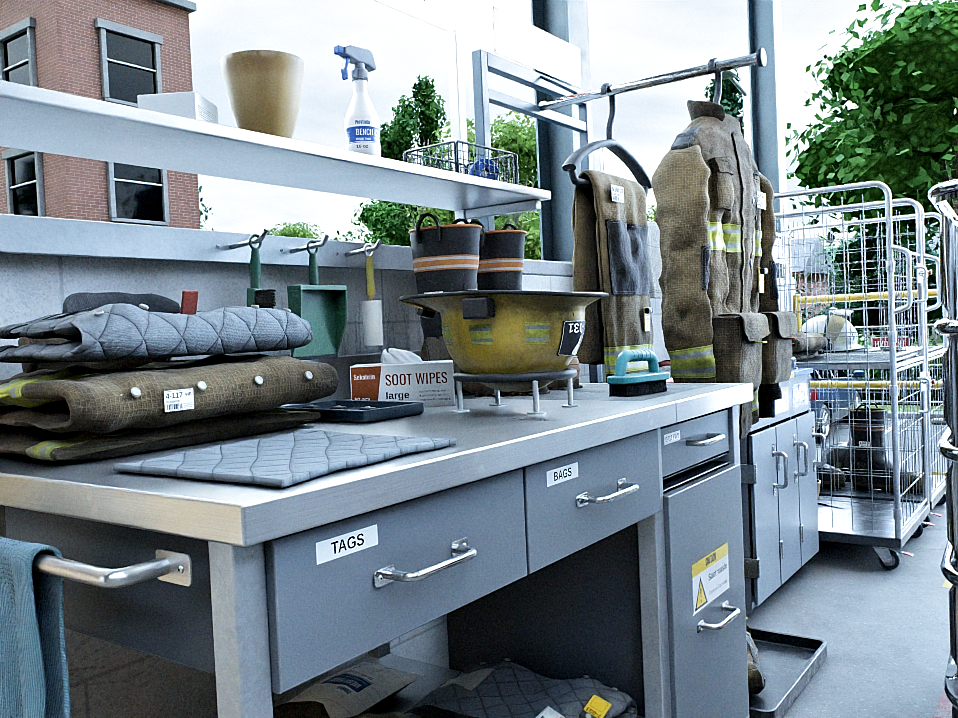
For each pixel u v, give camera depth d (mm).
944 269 1479
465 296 1419
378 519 931
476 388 1885
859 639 2571
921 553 3448
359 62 1713
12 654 884
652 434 1508
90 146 1370
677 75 2340
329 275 1977
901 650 2474
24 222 1356
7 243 1334
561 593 1712
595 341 2421
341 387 1943
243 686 795
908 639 2554
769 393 2495
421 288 1947
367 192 1934
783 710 2095
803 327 4200
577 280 2361
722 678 1764
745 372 2098
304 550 844
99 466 1039
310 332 1366
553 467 1232
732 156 2211
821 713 2106
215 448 1083
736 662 1833
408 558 971
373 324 1883
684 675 1604
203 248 1627
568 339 1437
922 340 3670
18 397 1064
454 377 1529
